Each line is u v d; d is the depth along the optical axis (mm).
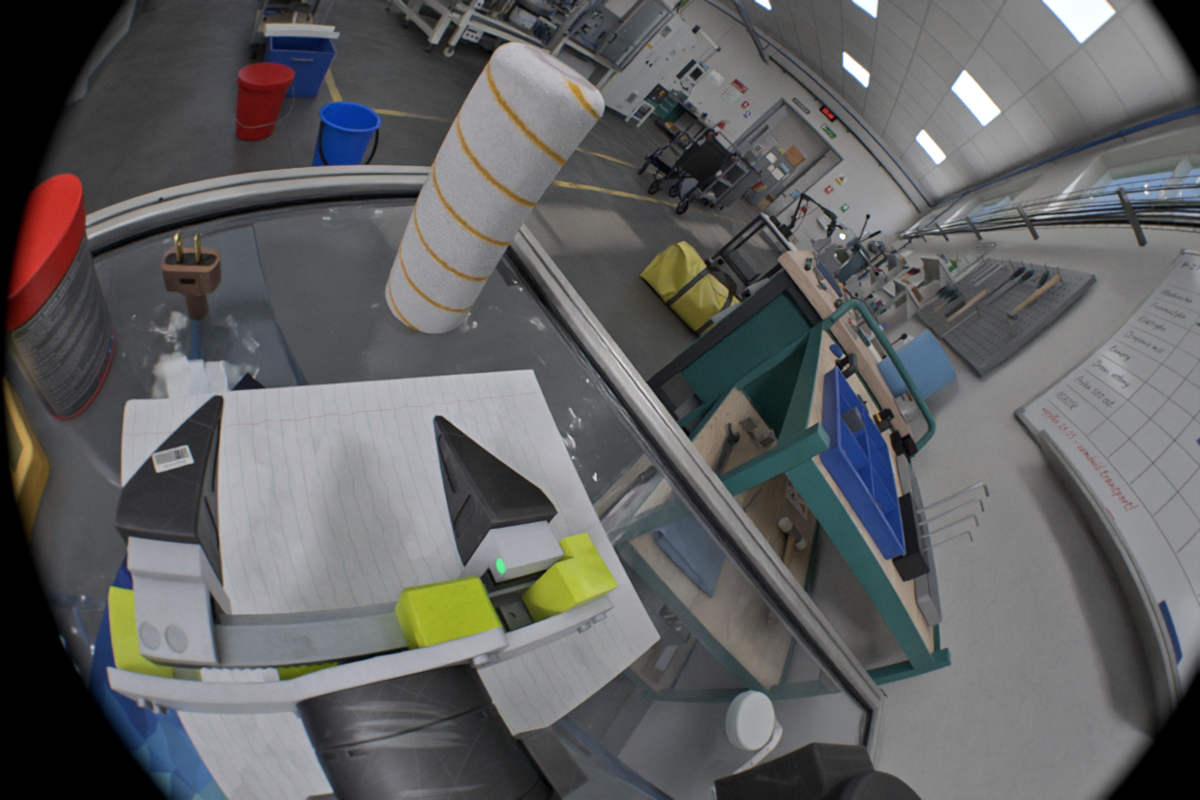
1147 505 184
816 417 485
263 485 116
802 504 1023
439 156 158
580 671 172
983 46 1485
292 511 122
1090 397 459
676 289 2304
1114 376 404
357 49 1654
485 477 122
